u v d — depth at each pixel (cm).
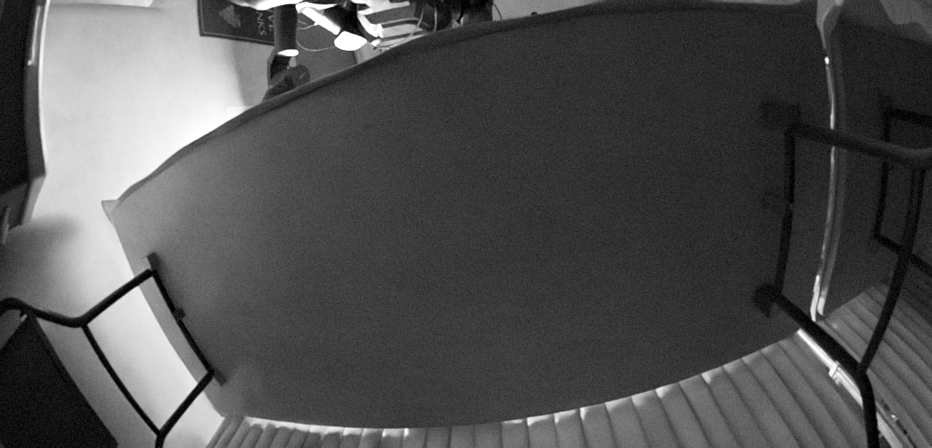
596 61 43.4
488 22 40.1
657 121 45.9
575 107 45.7
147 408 51.1
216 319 61.0
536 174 49.0
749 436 45.1
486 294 55.8
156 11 67.5
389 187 50.0
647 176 48.7
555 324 57.7
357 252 53.7
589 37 42.3
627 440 56.3
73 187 40.8
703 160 47.6
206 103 103.9
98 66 45.8
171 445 53.2
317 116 46.3
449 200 50.5
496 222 51.6
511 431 66.5
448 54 43.5
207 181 49.8
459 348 59.8
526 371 61.6
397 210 51.2
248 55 131.9
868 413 21.7
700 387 62.1
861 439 27.6
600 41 42.4
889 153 20.4
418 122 46.8
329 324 59.1
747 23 39.5
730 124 45.4
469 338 59.0
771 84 42.6
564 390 63.5
